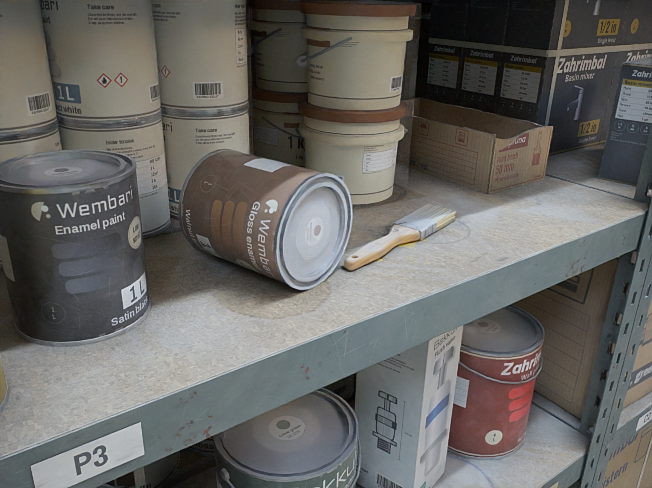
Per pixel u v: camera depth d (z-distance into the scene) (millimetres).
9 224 438
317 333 498
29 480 377
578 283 975
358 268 614
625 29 1059
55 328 466
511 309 980
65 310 461
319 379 511
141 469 827
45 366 447
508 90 1019
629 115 873
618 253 783
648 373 1061
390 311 539
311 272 572
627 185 897
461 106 1105
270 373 474
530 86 985
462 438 926
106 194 445
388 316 539
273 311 530
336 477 661
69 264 447
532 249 669
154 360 458
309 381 504
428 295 566
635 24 1073
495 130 961
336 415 735
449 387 824
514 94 1012
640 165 881
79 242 444
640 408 1055
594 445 949
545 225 738
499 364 863
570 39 971
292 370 488
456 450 938
